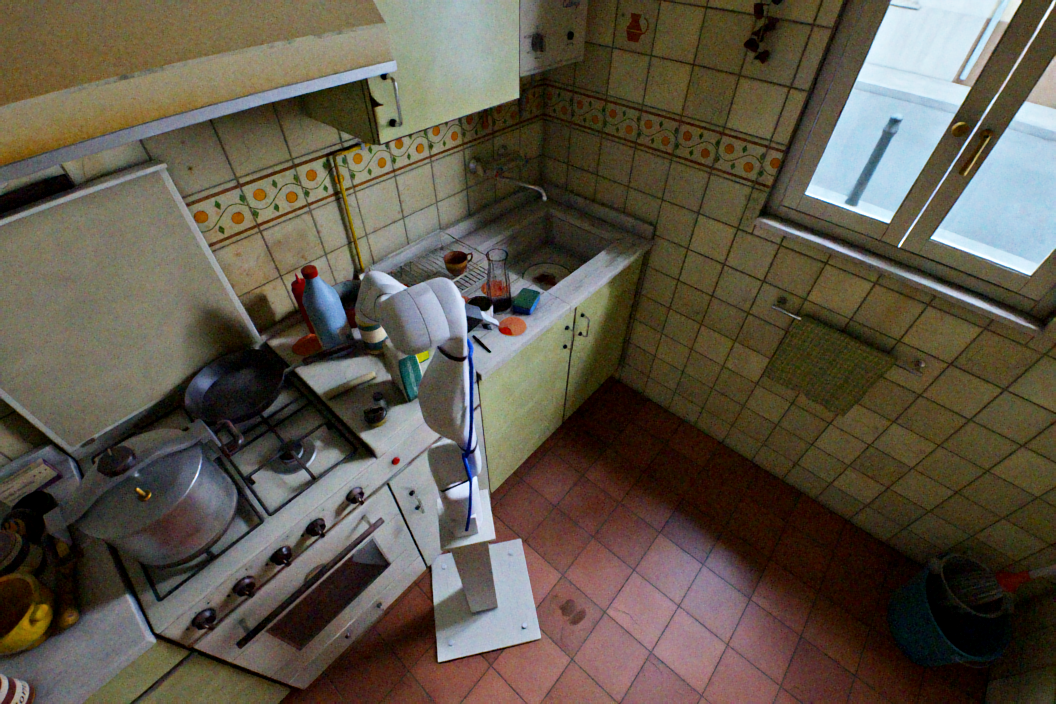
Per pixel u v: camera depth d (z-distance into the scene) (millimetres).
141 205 928
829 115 1209
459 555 1195
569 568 1740
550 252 2001
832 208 1332
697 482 2009
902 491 1641
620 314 1970
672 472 2042
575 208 1936
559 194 1952
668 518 1890
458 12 962
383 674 1479
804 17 1098
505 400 1516
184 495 793
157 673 880
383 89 923
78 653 764
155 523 761
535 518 1878
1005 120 978
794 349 1554
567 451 2107
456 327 620
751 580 1718
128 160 889
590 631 1589
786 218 1439
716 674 1500
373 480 1134
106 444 1096
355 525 1162
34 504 943
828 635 1584
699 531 1852
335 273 1426
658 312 1974
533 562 1753
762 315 1646
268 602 1034
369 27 719
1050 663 1280
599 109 1626
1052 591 1436
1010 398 1243
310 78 690
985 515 1470
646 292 1958
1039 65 892
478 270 1609
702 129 1426
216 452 901
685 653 1544
